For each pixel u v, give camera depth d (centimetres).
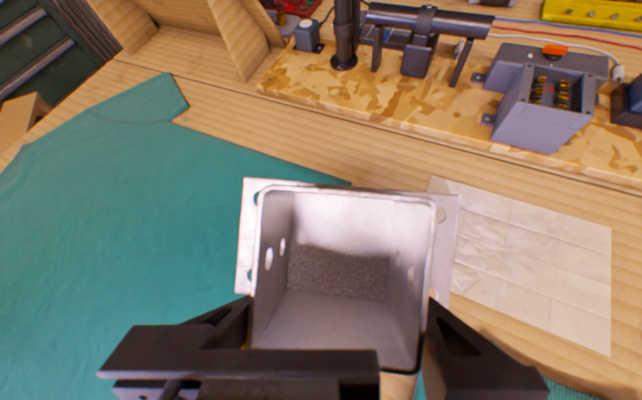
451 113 44.9
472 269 34.6
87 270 40.7
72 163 51.9
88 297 38.6
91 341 35.6
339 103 49.1
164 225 42.8
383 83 50.2
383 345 12.4
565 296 32.0
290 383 7.3
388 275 17.5
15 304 39.4
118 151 51.9
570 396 26.1
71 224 45.1
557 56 39.9
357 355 7.5
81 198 47.5
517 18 57.3
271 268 13.6
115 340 35.3
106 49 189.4
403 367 10.9
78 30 169.0
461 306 32.8
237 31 50.5
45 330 37.1
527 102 34.4
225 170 46.6
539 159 39.9
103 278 39.7
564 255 34.1
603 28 52.8
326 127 49.1
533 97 36.7
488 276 34.0
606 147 38.6
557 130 35.5
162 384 8.4
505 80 43.5
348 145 46.6
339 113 50.4
